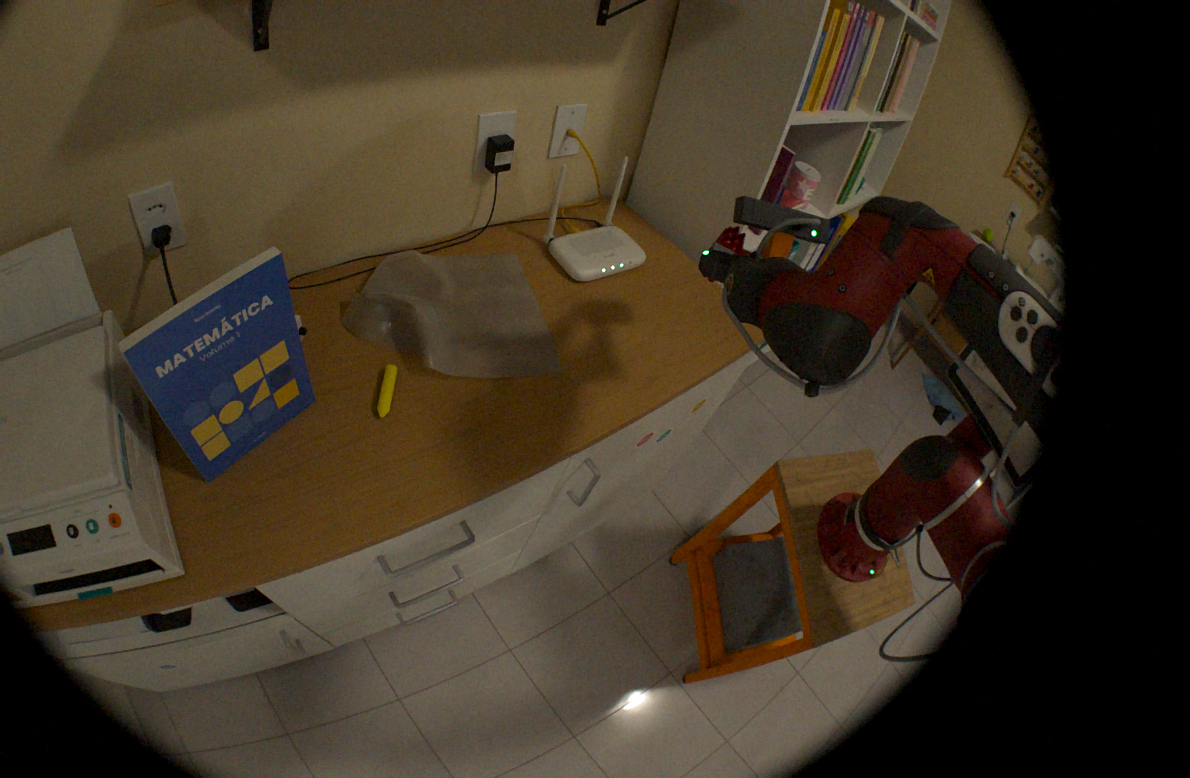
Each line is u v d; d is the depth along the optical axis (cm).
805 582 69.5
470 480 65.0
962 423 52.1
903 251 33.6
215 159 67.4
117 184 59.9
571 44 86.5
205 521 54.3
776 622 91.2
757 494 93.6
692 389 84.3
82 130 51.4
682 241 112.4
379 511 60.1
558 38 84.3
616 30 88.9
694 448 158.4
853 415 172.2
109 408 46.2
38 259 48.7
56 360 47.7
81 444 40.9
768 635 88.8
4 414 39.9
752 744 81.6
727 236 68.6
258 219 78.4
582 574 125.1
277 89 65.9
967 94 148.2
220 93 61.3
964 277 27.9
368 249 95.3
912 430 166.7
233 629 64.3
